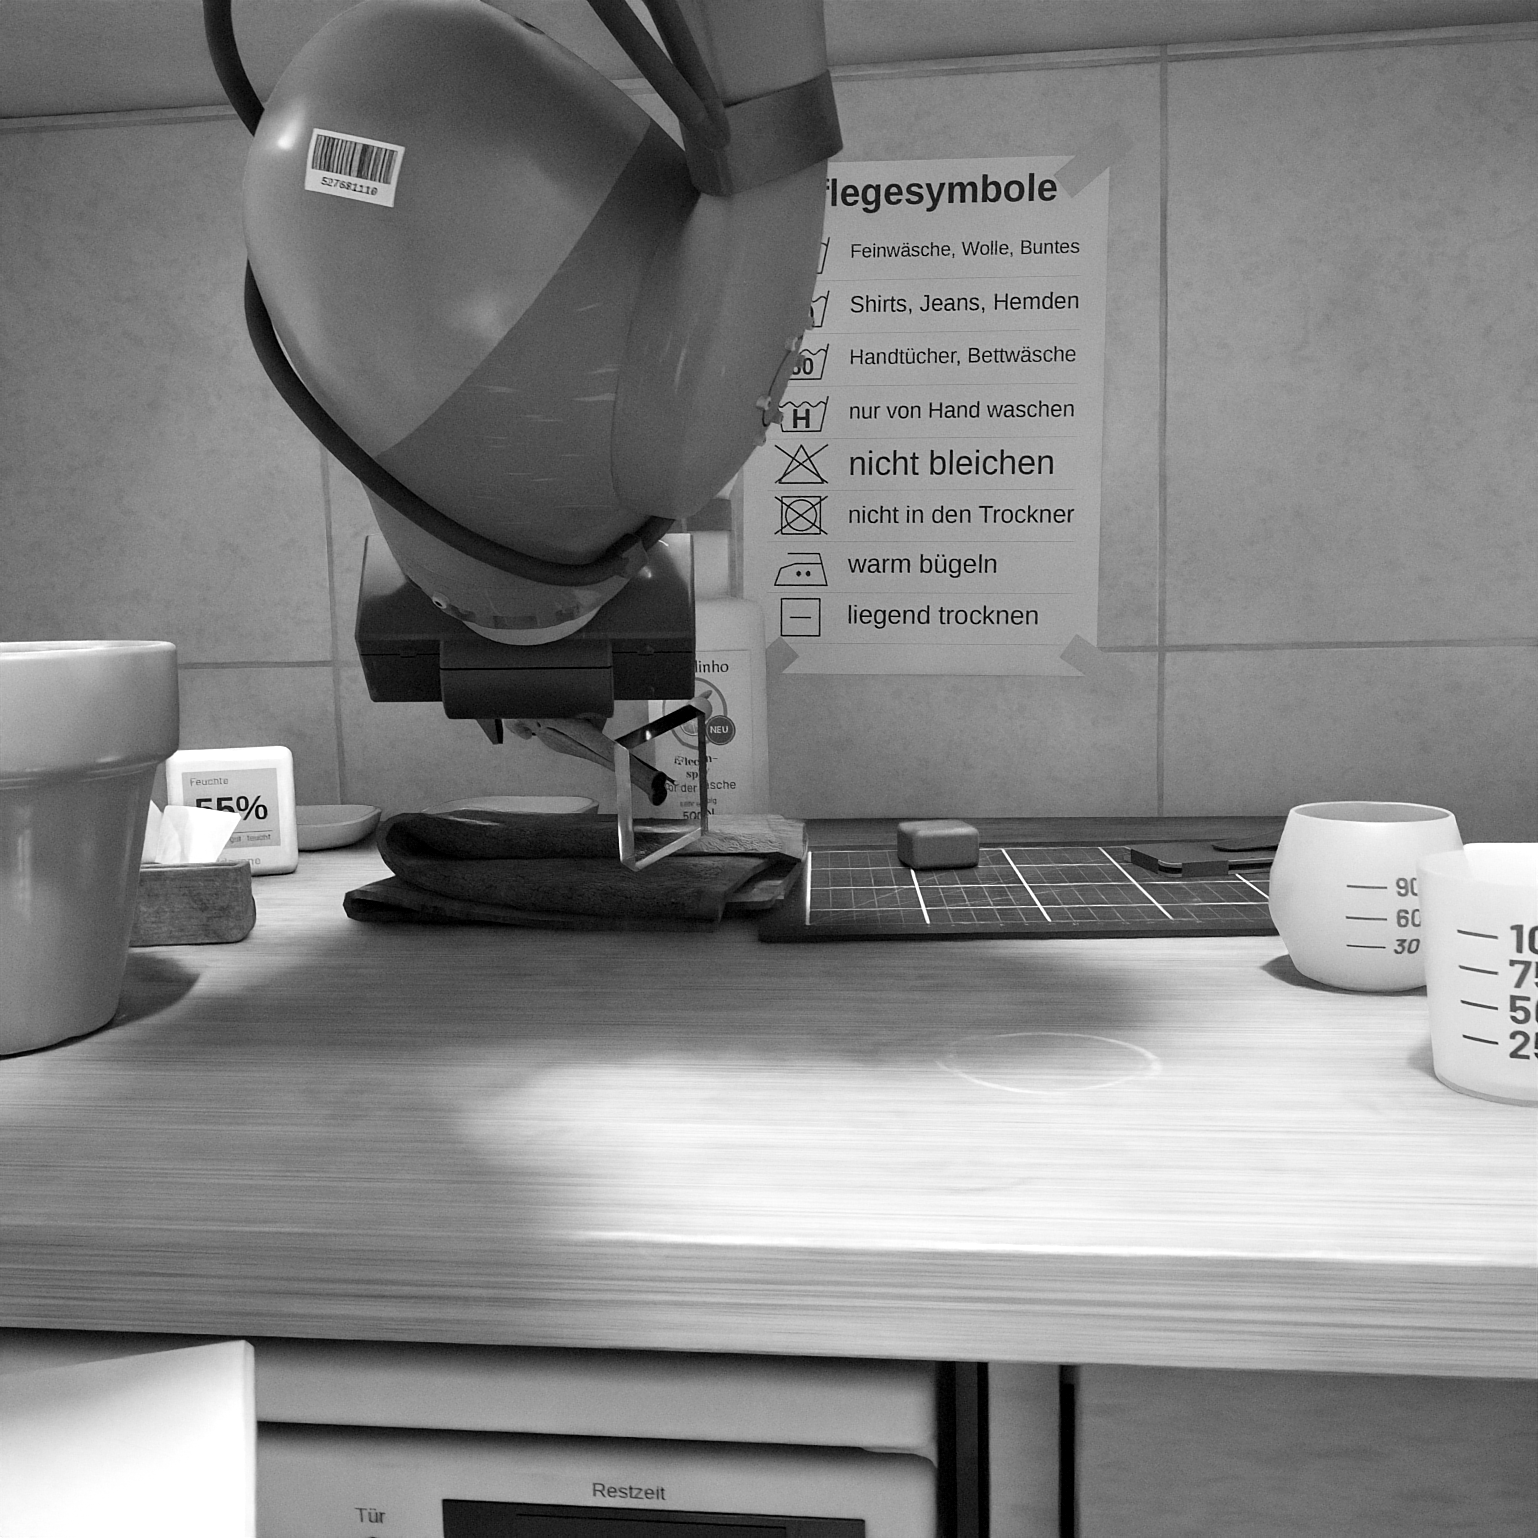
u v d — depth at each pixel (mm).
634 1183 411
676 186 482
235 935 695
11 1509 235
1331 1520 389
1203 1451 391
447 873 715
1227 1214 382
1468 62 918
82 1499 238
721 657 910
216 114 1010
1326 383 948
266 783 849
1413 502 949
